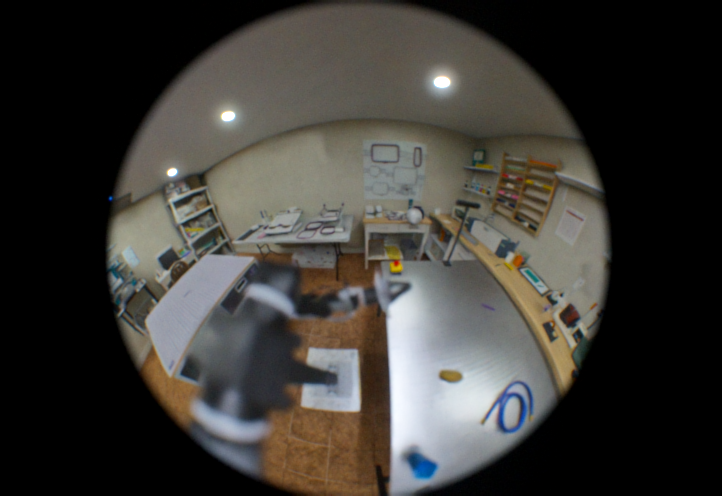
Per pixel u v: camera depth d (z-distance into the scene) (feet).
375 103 2.571
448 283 2.222
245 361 0.246
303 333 3.725
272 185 5.412
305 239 4.299
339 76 1.322
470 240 3.371
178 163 1.612
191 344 0.192
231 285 2.019
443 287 2.157
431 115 2.823
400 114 3.200
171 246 3.153
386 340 3.531
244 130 2.526
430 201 5.678
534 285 1.537
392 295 1.173
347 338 3.646
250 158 4.457
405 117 3.398
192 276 2.030
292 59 0.621
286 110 2.328
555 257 1.206
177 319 0.945
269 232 4.437
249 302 0.489
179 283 1.710
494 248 2.791
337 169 5.079
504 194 2.860
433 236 6.318
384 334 3.708
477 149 3.726
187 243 3.909
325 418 1.618
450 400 0.696
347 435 1.255
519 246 2.604
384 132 4.066
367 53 0.707
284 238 4.440
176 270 2.866
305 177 5.269
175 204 3.162
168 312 0.931
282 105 2.003
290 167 4.954
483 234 3.251
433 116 2.859
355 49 0.617
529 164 1.502
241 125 2.138
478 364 0.935
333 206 6.108
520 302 1.402
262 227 5.459
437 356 1.200
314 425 1.412
